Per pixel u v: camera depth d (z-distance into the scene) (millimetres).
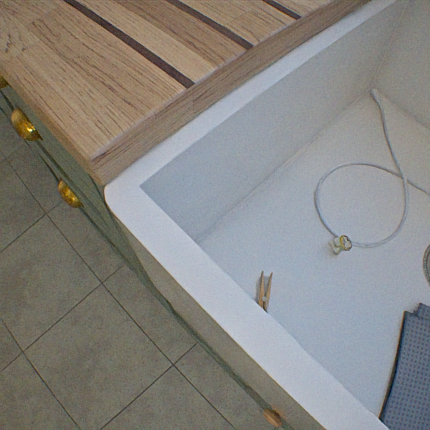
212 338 352
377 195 504
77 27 307
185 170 324
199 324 353
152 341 1070
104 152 253
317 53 350
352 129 552
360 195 504
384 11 399
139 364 1038
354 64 452
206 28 302
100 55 289
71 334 1071
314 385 224
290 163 524
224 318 243
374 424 212
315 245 473
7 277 1143
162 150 298
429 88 500
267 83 329
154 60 284
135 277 1148
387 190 508
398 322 430
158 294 849
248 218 489
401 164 527
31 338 1062
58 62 287
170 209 355
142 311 1104
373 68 528
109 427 960
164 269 264
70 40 299
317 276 456
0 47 301
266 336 238
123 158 274
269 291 438
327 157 530
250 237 478
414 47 474
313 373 227
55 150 563
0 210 1246
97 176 267
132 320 1092
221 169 378
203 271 256
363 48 435
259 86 328
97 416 972
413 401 378
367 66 499
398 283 451
